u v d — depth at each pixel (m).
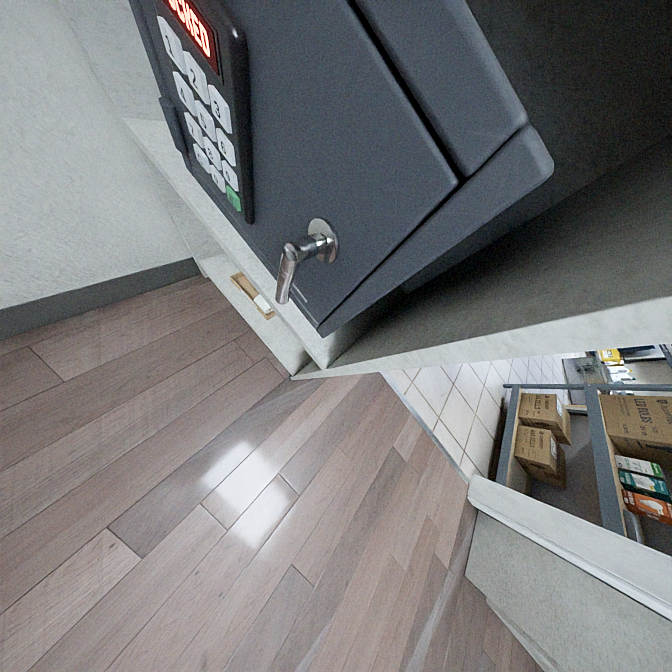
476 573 0.836
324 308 0.249
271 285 0.301
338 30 0.083
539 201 0.245
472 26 0.062
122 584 0.409
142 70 0.240
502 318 0.093
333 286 0.204
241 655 0.464
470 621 0.806
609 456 0.857
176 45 0.133
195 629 0.440
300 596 0.550
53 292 0.407
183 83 0.153
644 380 3.123
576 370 2.494
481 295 0.137
